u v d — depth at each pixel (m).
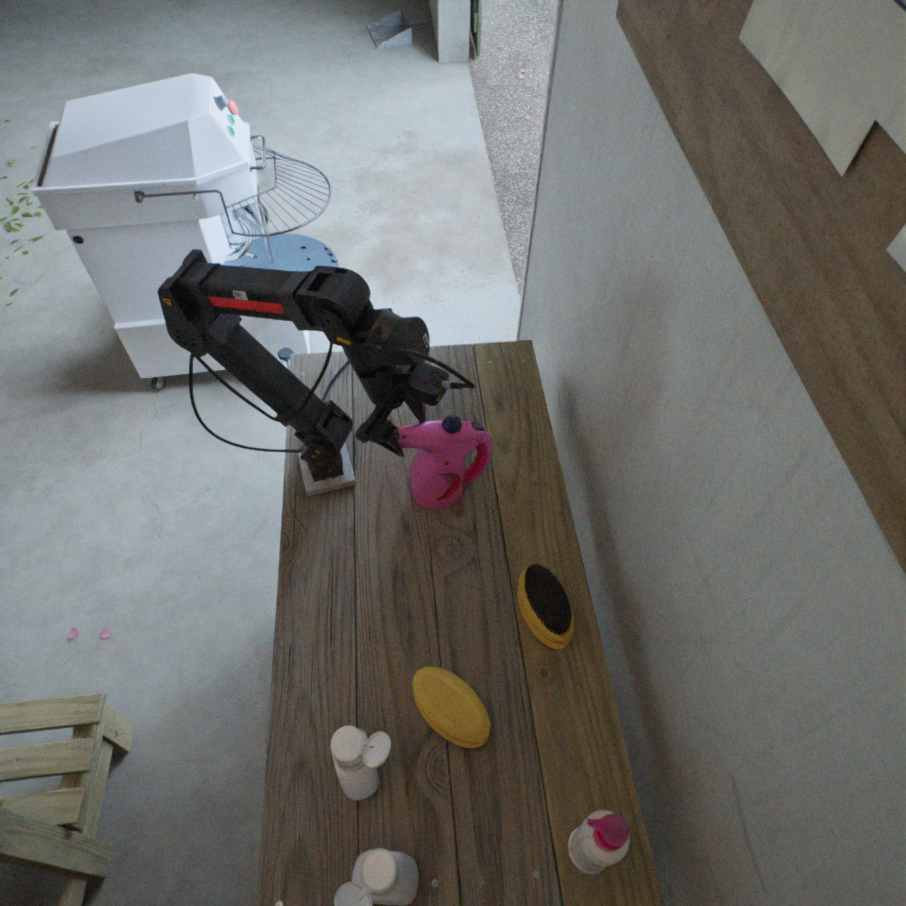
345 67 3.776
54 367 2.480
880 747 0.529
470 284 2.767
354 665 1.035
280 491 2.183
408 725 0.985
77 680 1.835
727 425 0.729
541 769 0.956
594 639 1.061
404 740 0.973
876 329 0.479
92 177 1.795
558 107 1.336
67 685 1.828
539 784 0.943
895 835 0.522
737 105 0.645
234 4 4.188
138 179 1.813
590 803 0.930
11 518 2.119
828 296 0.528
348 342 0.880
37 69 3.695
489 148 3.337
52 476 2.209
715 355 0.746
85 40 3.890
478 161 3.273
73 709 1.550
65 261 2.815
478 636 1.062
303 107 3.533
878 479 0.487
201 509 2.142
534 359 1.405
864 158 0.482
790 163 0.567
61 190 1.797
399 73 3.746
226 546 2.068
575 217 1.265
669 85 0.791
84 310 2.652
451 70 3.771
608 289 1.099
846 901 0.591
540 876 0.882
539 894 0.871
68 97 3.543
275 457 2.260
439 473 1.108
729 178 0.667
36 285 2.729
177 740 1.749
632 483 1.047
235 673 1.847
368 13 4.151
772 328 0.631
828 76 0.510
